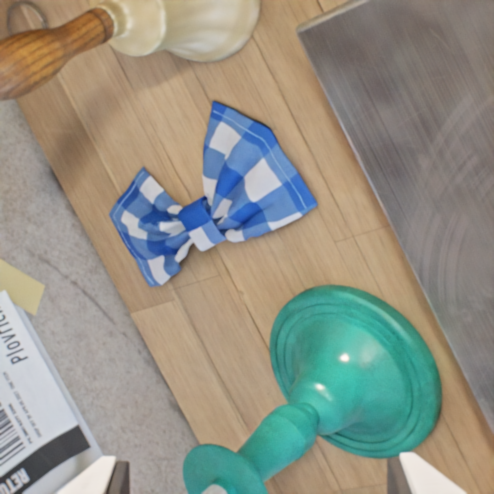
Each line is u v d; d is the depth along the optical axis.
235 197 0.723
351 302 0.712
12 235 0.804
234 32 0.681
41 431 0.782
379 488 0.771
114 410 0.826
